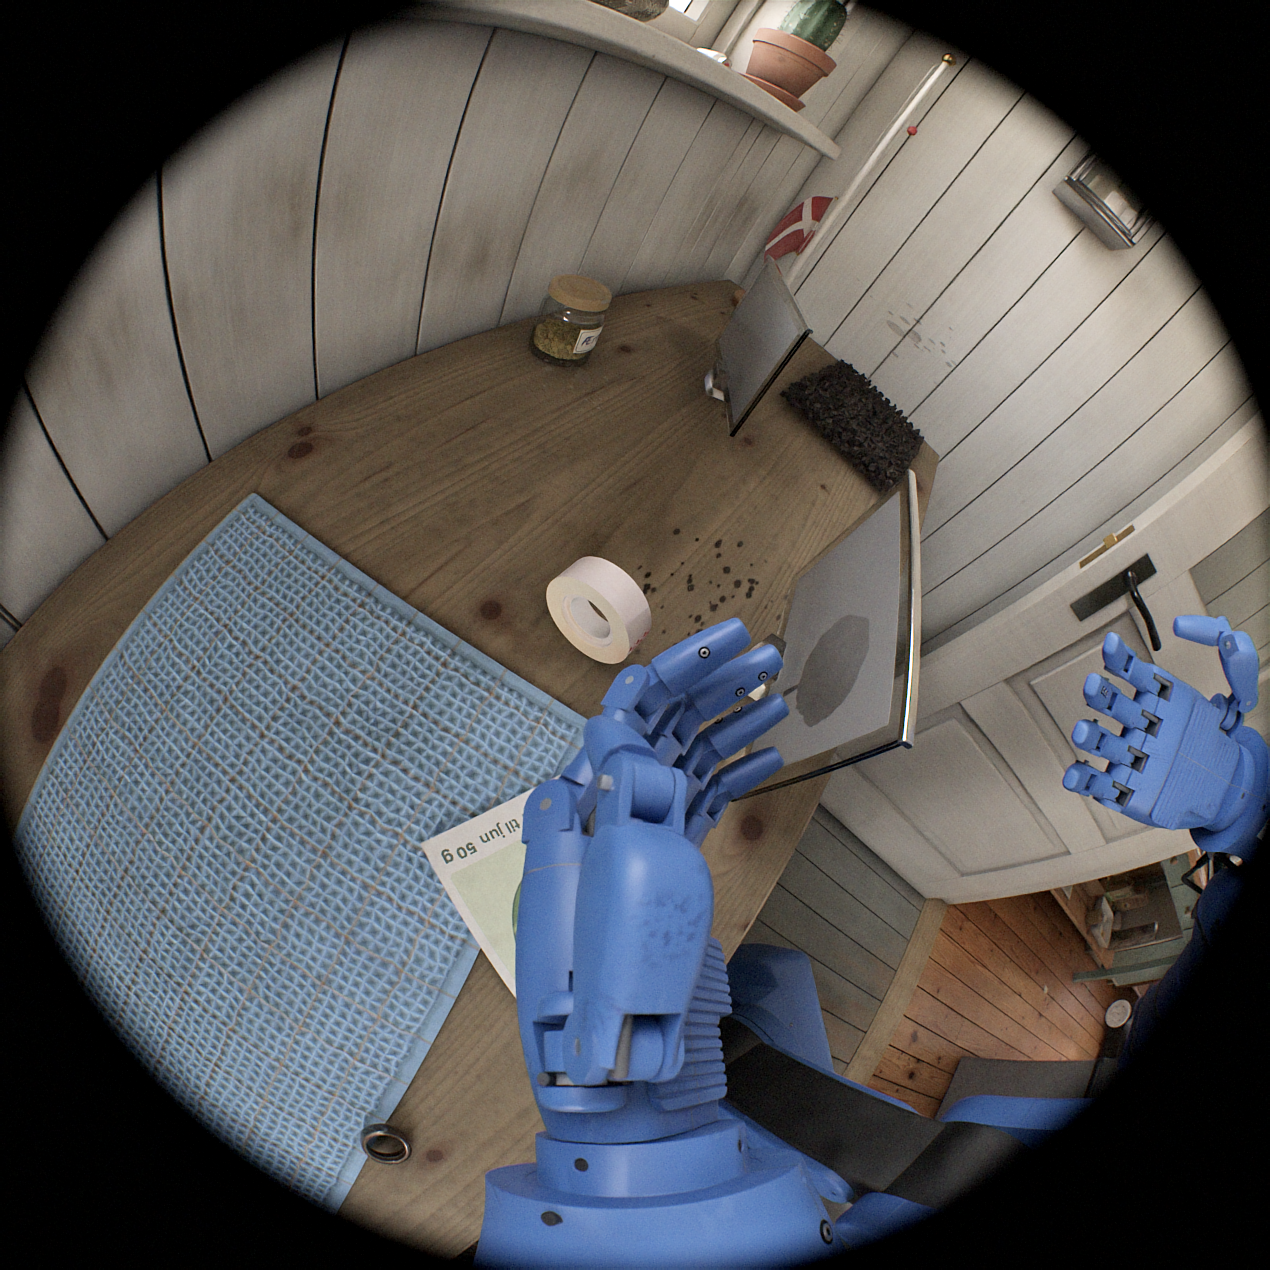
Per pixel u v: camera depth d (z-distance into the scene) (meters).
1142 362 0.378
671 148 0.324
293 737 0.191
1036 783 0.799
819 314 0.699
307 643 0.213
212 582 0.201
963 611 0.869
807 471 0.444
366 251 0.223
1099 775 0.160
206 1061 0.094
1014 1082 0.751
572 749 0.243
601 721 0.119
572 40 0.137
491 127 0.197
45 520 0.127
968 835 1.025
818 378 0.524
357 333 0.277
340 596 0.230
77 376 0.105
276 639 0.206
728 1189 0.050
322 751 0.195
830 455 0.479
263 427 0.265
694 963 0.068
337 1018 0.140
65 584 0.152
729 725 0.171
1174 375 0.343
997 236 0.426
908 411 0.716
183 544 0.202
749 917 0.236
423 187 0.210
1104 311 0.380
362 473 0.268
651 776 0.093
